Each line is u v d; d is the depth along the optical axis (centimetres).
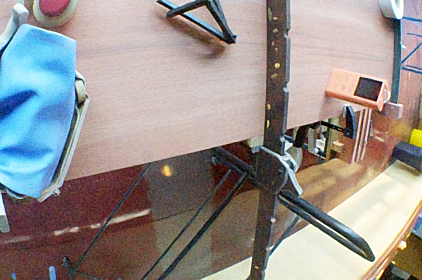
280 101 44.2
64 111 22.3
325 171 265.9
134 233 166.4
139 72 34.8
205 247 205.1
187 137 41.7
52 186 25.4
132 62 33.8
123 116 35.4
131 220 162.5
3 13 21.6
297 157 198.4
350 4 54.4
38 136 20.3
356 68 61.9
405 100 372.7
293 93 51.1
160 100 37.6
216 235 207.1
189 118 40.9
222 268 226.4
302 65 50.4
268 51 44.2
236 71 42.8
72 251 144.7
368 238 243.7
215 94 42.0
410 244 505.3
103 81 32.5
